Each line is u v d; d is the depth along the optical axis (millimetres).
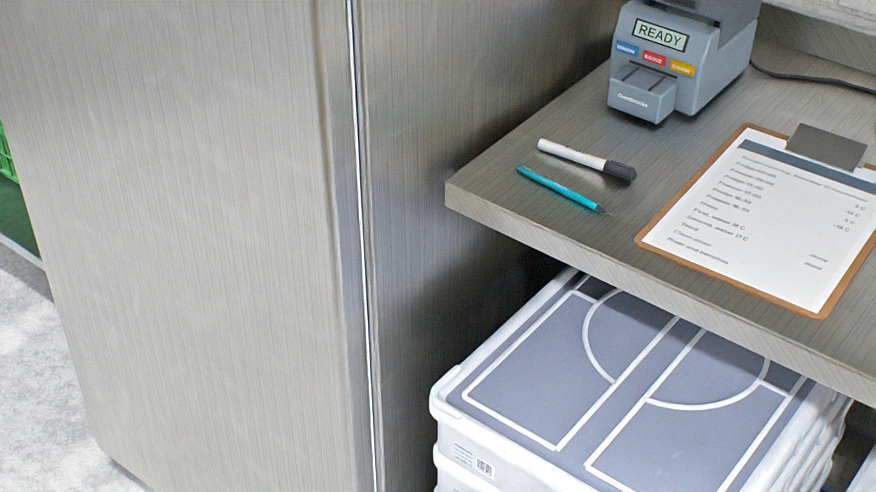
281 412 1552
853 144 1383
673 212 1300
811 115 1476
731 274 1211
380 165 1267
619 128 1450
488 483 1429
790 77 1549
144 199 1490
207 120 1292
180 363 1685
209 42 1210
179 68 1274
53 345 2414
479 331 1661
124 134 1434
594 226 1285
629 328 1519
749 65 1581
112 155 1485
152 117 1368
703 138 1432
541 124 1458
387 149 1265
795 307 1170
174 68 1280
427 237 1421
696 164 1385
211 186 1362
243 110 1234
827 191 1333
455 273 1523
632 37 1459
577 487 1298
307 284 1335
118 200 1540
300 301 1366
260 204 1311
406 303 1446
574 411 1398
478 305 1623
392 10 1168
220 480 1818
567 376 1447
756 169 1369
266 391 1549
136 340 1746
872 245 1253
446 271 1500
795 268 1219
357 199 1259
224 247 1418
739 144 1414
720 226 1279
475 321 1636
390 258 1367
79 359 1947
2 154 2518
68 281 1800
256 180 1290
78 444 2192
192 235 1456
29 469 2142
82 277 1756
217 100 1257
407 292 1436
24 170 1690
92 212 1613
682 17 1436
